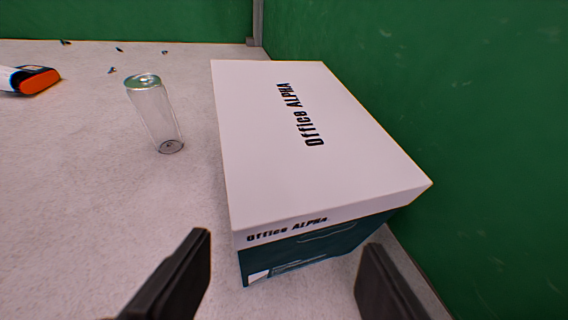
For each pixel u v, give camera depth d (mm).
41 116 513
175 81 712
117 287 305
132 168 449
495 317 285
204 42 974
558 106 200
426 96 317
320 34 565
